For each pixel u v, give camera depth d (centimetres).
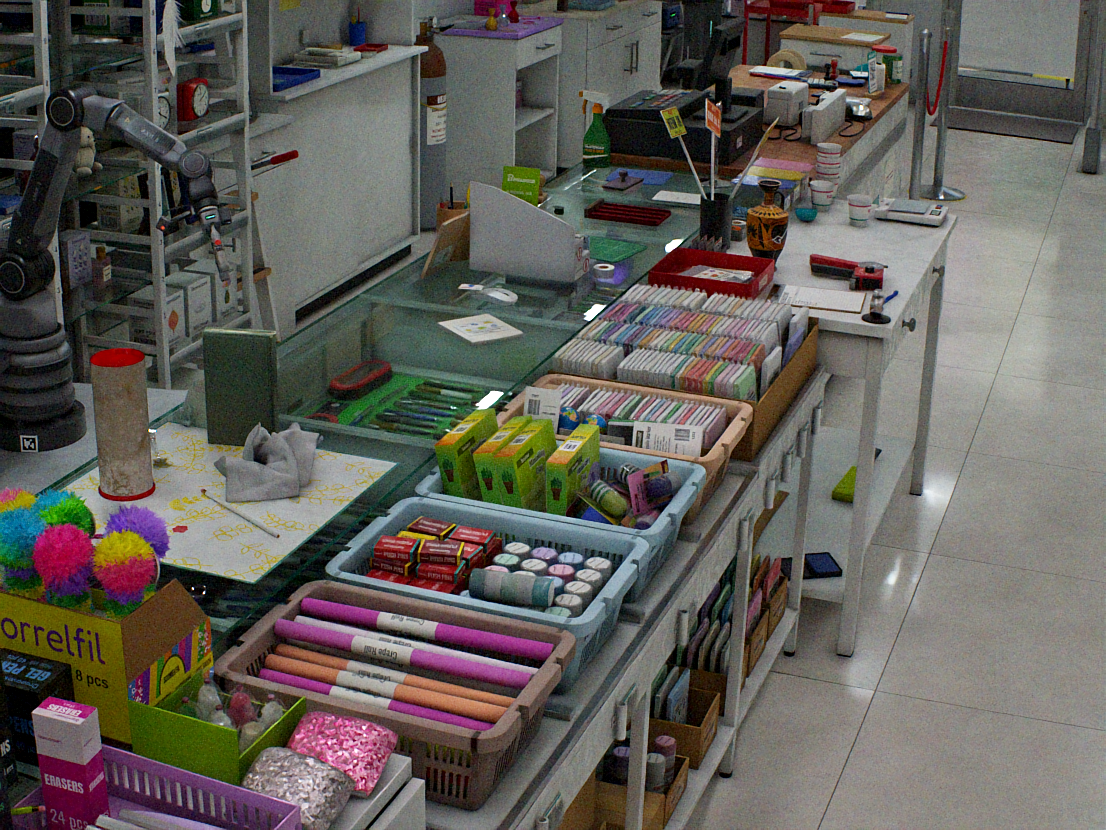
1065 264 739.9
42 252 324.0
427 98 742.0
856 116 570.3
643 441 308.5
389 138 690.8
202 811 198.7
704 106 528.9
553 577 262.3
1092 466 521.6
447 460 290.8
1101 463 524.0
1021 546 466.9
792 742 372.2
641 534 271.7
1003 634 418.6
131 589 202.4
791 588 402.6
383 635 241.8
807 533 437.0
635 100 521.9
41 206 314.1
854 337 381.8
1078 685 393.8
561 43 820.6
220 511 272.0
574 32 830.4
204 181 300.7
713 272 402.8
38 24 372.5
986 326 652.6
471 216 395.7
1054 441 541.1
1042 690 392.0
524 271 395.3
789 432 353.6
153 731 203.2
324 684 234.3
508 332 354.3
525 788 230.1
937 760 364.3
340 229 657.7
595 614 246.2
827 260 414.2
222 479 283.9
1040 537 472.4
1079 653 408.6
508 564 266.2
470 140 793.1
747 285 386.6
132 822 186.5
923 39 747.4
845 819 343.7
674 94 528.1
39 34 373.2
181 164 301.0
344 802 195.5
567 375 339.8
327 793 193.4
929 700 388.9
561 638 239.6
